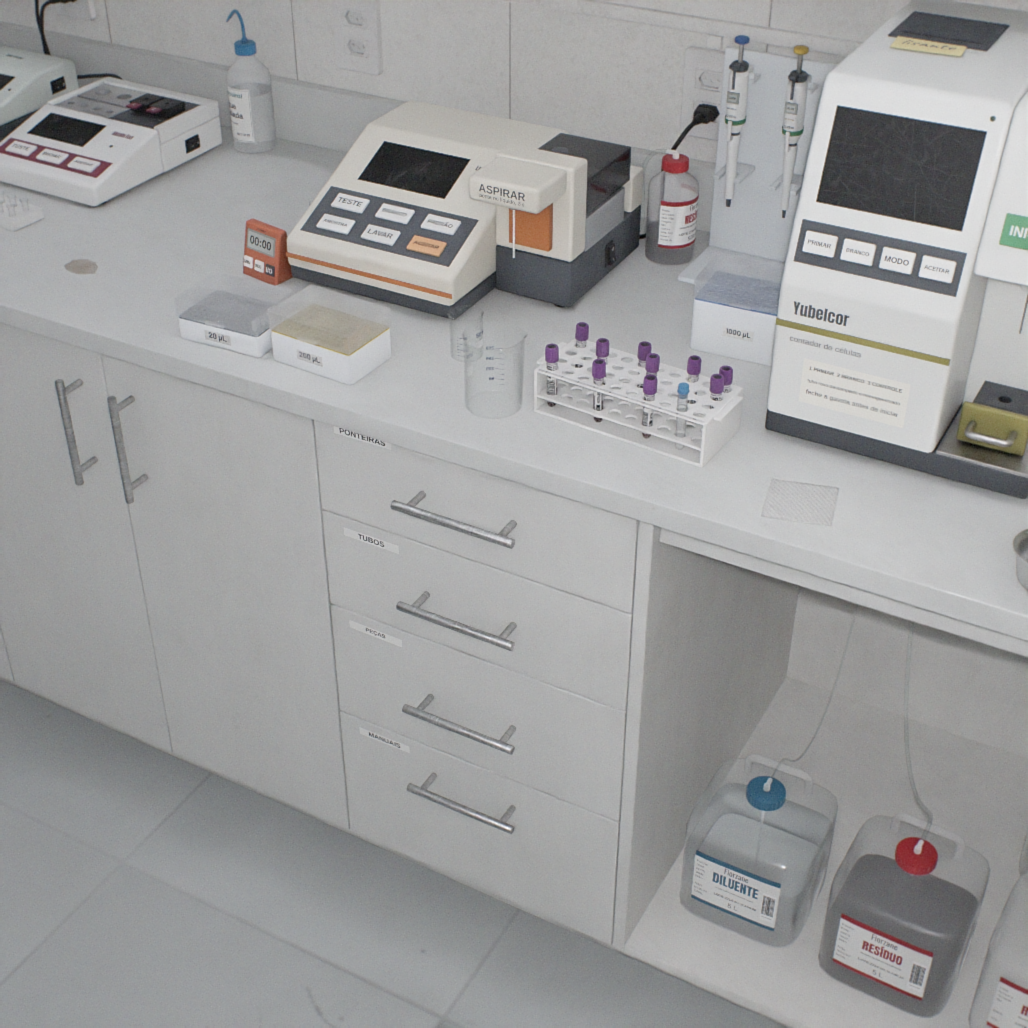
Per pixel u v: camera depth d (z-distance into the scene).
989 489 1.608
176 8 2.491
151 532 2.143
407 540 1.881
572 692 1.877
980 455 1.605
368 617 2.002
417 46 2.293
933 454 1.620
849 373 1.615
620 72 2.145
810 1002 2.005
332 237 1.983
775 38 1.995
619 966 2.196
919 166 1.508
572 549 1.747
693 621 1.926
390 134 2.075
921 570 1.510
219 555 2.090
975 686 2.362
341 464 1.870
